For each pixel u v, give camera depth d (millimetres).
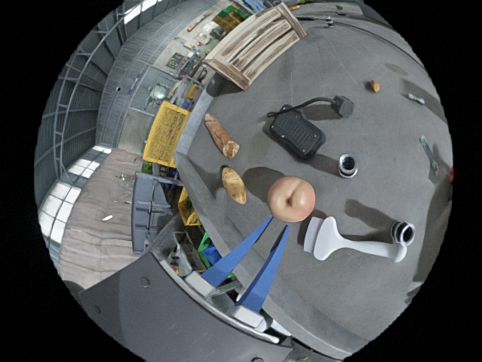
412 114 67
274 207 185
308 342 57
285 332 228
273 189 193
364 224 139
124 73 3266
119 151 4730
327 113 218
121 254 1335
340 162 148
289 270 205
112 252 1209
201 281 63
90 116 2507
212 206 361
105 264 897
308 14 255
